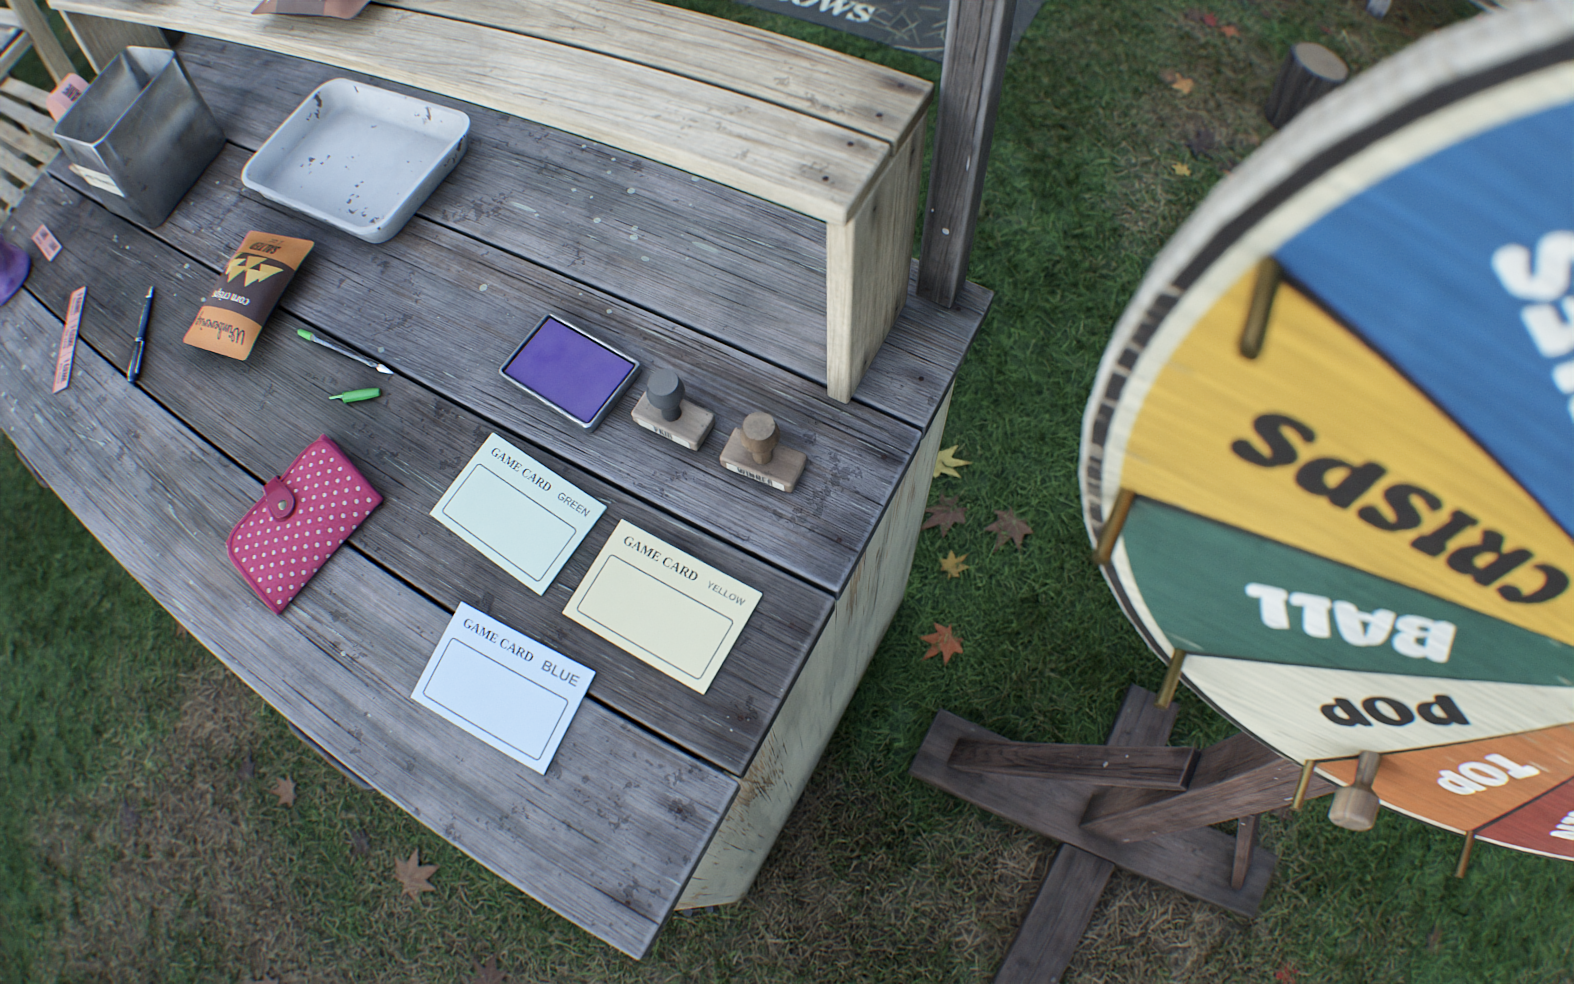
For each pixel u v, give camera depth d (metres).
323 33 0.665
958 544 1.703
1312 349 0.283
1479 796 0.500
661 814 0.658
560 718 0.684
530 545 0.743
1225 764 0.907
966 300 0.842
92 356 0.838
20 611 1.611
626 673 0.703
